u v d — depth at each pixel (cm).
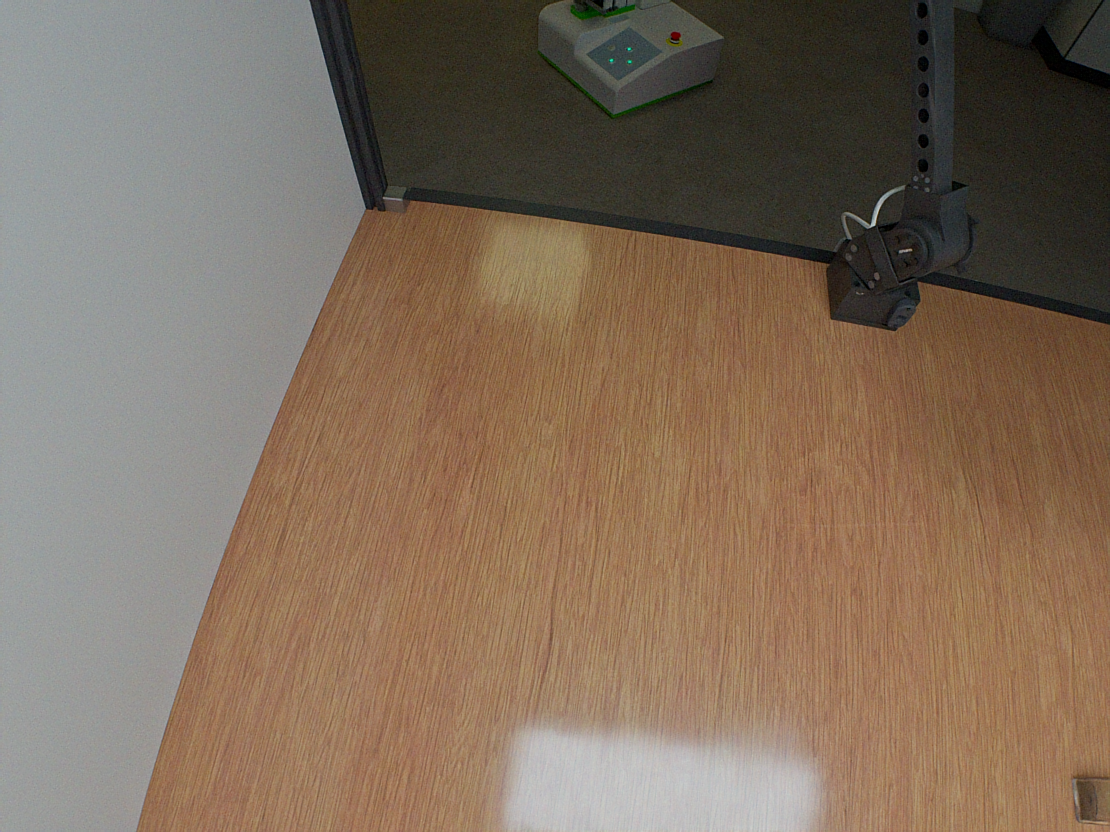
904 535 65.9
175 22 40.6
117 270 40.8
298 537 63.1
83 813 41.3
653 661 58.9
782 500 67.5
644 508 66.4
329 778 52.3
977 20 275.3
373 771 52.9
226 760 52.3
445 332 76.2
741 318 79.3
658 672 58.4
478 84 219.0
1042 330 81.4
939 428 72.8
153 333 46.1
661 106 217.0
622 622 60.6
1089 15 228.5
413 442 69.0
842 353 77.4
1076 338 81.2
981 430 72.9
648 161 201.7
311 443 68.3
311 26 60.4
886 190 202.3
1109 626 61.0
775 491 68.0
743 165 203.4
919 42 57.5
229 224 54.0
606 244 84.3
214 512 59.0
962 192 62.5
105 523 43.2
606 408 72.1
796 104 223.1
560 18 209.9
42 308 34.5
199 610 58.0
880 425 72.6
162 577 51.3
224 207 52.6
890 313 76.2
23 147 30.5
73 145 34.3
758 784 53.6
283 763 52.7
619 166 199.7
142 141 40.5
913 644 60.2
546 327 77.2
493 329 76.7
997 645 60.1
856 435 71.8
